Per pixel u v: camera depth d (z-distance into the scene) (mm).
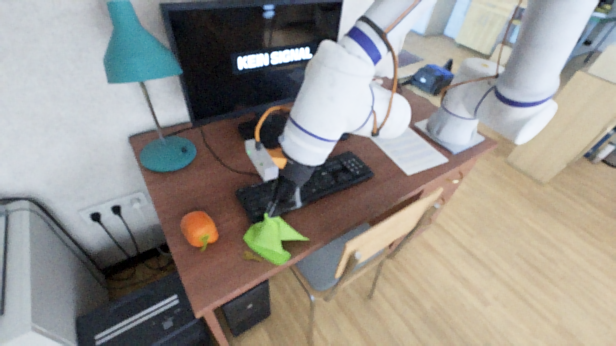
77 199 1010
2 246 749
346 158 955
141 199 1155
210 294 609
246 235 712
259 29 760
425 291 1450
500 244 1722
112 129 927
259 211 754
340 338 1248
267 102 935
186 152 890
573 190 2178
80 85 801
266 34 781
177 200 779
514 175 2231
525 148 2185
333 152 1008
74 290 932
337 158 961
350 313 1329
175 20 635
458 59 4029
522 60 731
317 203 828
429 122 1156
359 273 1017
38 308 704
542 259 1676
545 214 1954
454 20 4646
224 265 659
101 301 1116
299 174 515
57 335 734
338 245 1068
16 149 810
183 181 831
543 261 1667
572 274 1624
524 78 761
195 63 721
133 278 1335
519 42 715
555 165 2061
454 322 1353
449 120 1076
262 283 997
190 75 733
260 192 805
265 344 1199
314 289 956
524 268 1617
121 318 856
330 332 1261
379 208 840
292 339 1224
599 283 1600
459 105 1024
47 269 823
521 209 1963
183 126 1020
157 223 1306
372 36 566
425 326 1325
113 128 926
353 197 861
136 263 1380
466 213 1877
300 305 1331
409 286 1460
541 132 2060
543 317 1420
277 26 785
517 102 816
